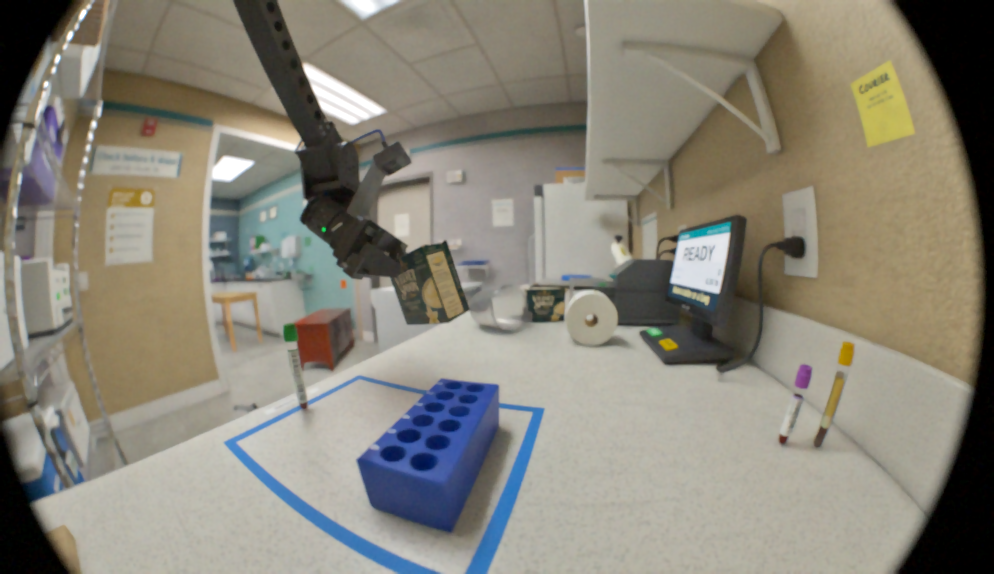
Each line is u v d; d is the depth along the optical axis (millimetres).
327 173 341
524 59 1759
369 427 256
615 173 1008
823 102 110
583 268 1711
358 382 364
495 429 251
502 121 2671
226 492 119
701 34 216
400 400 320
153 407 1001
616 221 1606
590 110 540
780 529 64
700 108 421
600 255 1666
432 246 294
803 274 218
